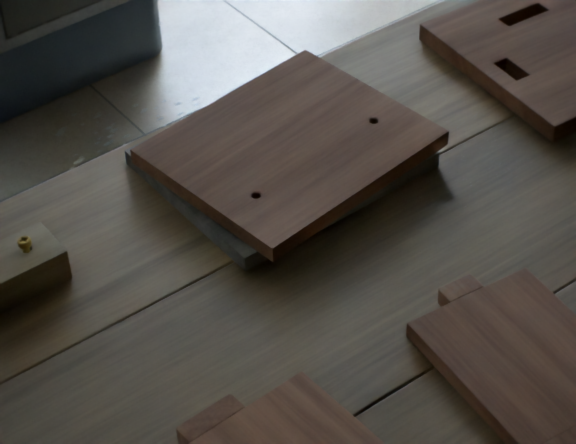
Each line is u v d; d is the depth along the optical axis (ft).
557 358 2.545
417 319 2.628
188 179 2.894
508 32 3.345
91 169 3.050
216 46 7.639
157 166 2.929
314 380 2.567
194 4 7.972
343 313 2.698
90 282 2.776
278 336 2.654
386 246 2.843
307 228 2.784
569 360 2.541
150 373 2.587
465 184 2.989
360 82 3.146
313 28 7.757
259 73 7.435
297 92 3.121
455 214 2.915
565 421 2.431
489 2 3.448
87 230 2.896
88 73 7.319
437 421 2.487
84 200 2.970
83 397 2.544
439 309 2.647
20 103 7.134
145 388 2.559
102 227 2.902
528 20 3.384
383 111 3.062
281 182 2.881
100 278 2.785
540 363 2.537
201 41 7.679
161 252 2.840
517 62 3.248
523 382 2.502
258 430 2.428
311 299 2.729
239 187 2.871
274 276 2.781
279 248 2.745
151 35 7.455
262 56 7.556
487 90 3.236
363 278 2.772
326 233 2.876
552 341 2.578
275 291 2.748
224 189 2.867
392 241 2.854
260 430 2.428
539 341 2.579
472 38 3.327
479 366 2.534
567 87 3.170
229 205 2.829
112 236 2.880
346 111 3.064
